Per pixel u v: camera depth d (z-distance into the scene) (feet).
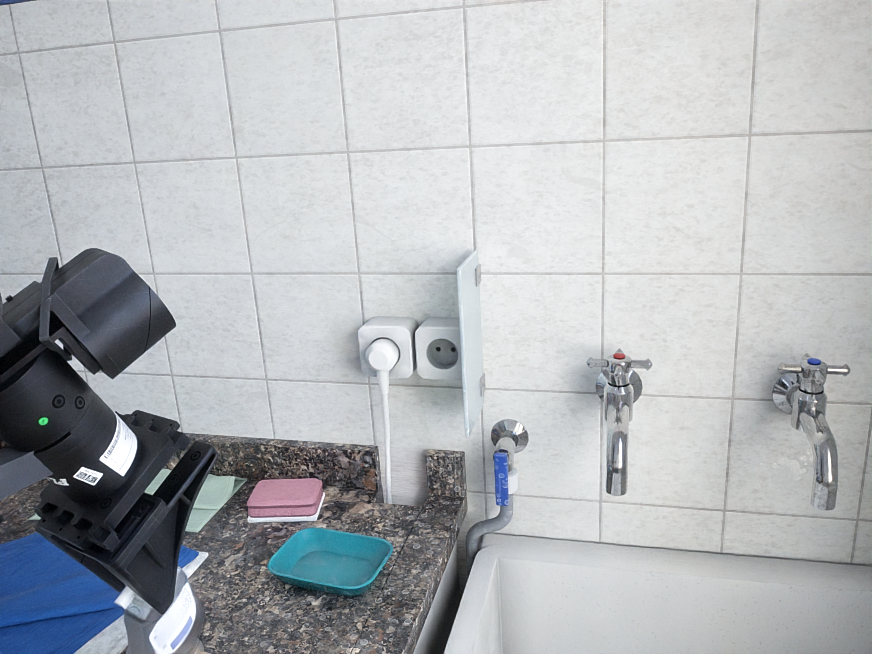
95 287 1.428
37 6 3.001
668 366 2.794
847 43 2.322
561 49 2.547
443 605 3.052
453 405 3.077
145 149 3.076
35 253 3.387
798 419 2.518
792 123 2.434
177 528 1.653
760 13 2.359
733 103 2.461
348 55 2.740
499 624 3.118
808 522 2.841
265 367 3.255
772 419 2.754
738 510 2.899
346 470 3.243
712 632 2.893
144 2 2.878
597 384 2.880
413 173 2.816
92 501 1.527
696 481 2.907
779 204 2.521
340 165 2.880
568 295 2.809
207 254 3.154
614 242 2.704
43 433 1.392
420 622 2.474
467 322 2.666
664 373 2.806
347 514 3.066
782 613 2.793
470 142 2.725
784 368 2.498
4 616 2.453
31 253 3.392
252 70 2.852
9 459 1.391
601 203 2.673
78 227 3.281
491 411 3.041
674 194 2.599
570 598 3.012
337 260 3.008
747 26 2.380
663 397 2.836
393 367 2.942
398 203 2.868
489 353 2.964
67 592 2.585
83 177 3.195
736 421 2.792
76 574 2.709
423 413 3.124
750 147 2.489
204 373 3.349
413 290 2.964
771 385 2.717
